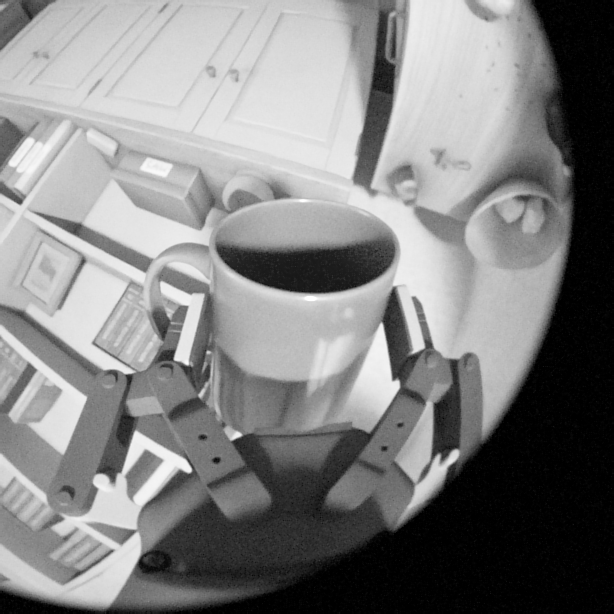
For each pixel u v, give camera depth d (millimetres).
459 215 450
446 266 707
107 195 1258
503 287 407
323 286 169
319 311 95
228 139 806
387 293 99
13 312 1071
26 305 1113
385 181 534
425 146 409
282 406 114
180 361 112
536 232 258
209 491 61
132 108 979
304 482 58
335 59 825
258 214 166
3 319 899
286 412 115
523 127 227
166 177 933
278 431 78
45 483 579
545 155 201
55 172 1062
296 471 63
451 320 620
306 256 171
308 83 814
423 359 76
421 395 64
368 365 682
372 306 95
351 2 943
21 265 1050
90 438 87
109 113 1002
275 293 101
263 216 167
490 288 482
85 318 1028
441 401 67
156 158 984
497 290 436
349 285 153
